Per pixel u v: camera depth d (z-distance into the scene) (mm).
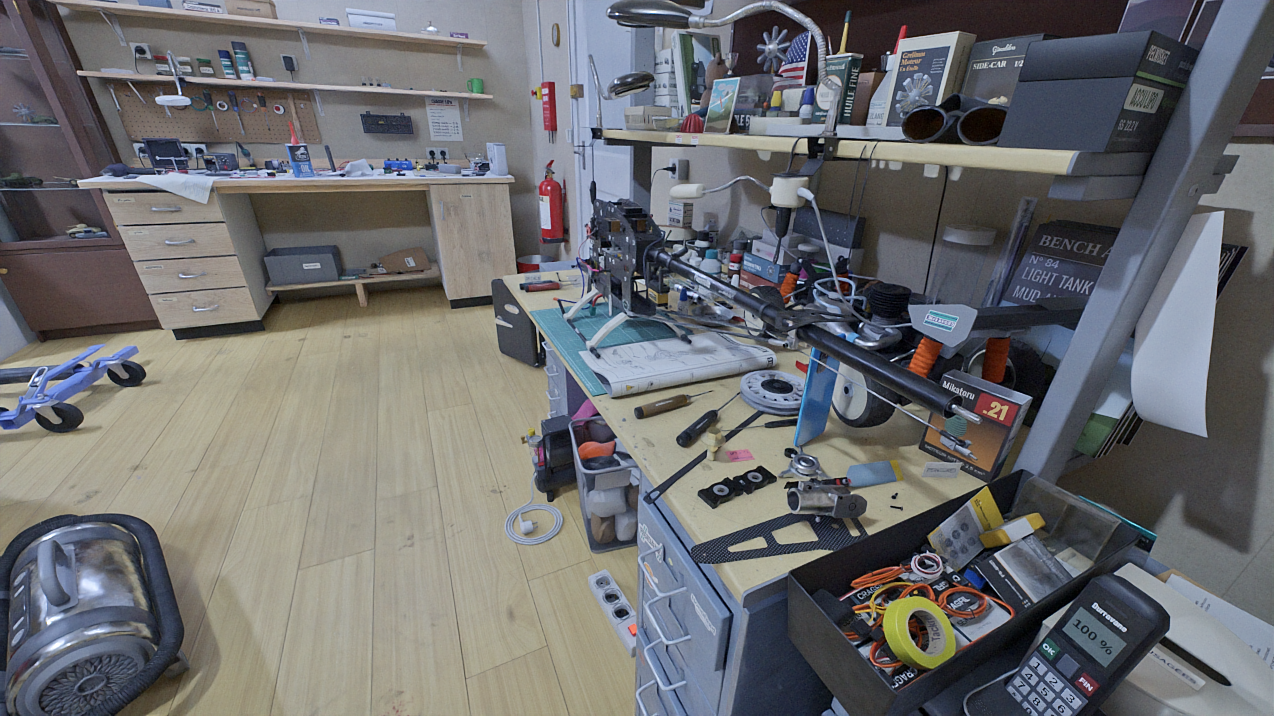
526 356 2527
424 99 3271
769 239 1273
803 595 444
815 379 653
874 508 590
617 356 942
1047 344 748
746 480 618
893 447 707
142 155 2758
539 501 1653
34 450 1814
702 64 1329
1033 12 777
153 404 2124
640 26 752
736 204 1565
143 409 2086
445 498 1652
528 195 3817
